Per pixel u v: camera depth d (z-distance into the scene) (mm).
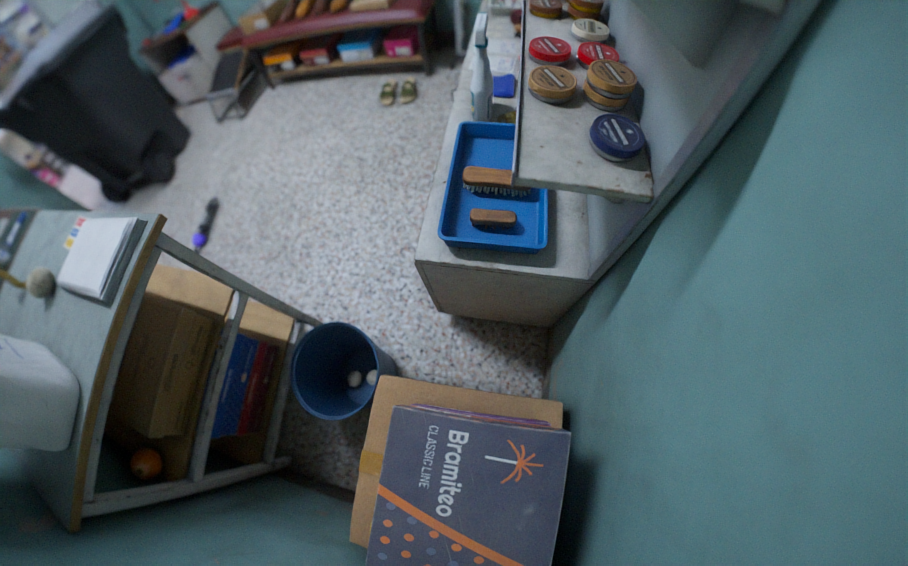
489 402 609
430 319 1119
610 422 423
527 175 356
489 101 715
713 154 245
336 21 1375
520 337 1067
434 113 1551
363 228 1297
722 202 233
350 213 1335
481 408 606
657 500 252
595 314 584
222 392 687
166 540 339
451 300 879
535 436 369
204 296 692
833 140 111
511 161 714
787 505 110
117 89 1094
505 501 339
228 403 712
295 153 1538
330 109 1663
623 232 426
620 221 450
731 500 158
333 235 1297
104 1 1126
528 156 368
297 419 1007
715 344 227
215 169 1586
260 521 541
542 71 405
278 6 1434
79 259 384
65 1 859
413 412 393
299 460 948
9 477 211
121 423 564
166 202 1541
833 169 114
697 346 253
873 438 72
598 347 539
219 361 633
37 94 712
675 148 287
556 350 882
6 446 172
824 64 105
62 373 290
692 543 179
